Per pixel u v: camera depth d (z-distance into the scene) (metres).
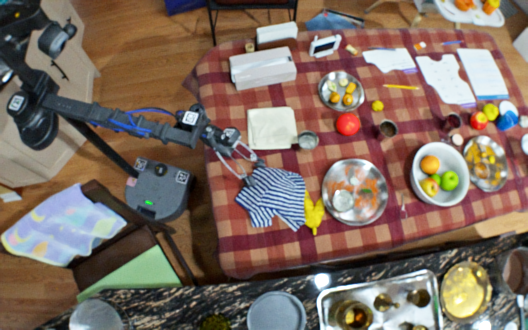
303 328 0.861
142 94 2.142
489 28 2.385
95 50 2.275
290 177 1.171
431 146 1.124
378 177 1.167
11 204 1.902
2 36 0.632
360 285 0.890
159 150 2.016
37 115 0.846
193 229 1.868
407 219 1.126
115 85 2.169
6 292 1.715
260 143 1.211
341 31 1.376
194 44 2.266
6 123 1.314
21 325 1.653
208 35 2.291
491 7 1.414
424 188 1.088
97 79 2.189
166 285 1.174
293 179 1.167
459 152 1.209
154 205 1.748
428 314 0.871
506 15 2.456
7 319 1.658
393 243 1.101
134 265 1.188
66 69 1.679
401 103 1.274
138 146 2.025
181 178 1.794
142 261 1.194
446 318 0.867
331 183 1.169
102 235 1.127
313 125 1.241
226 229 1.106
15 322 1.656
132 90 2.153
